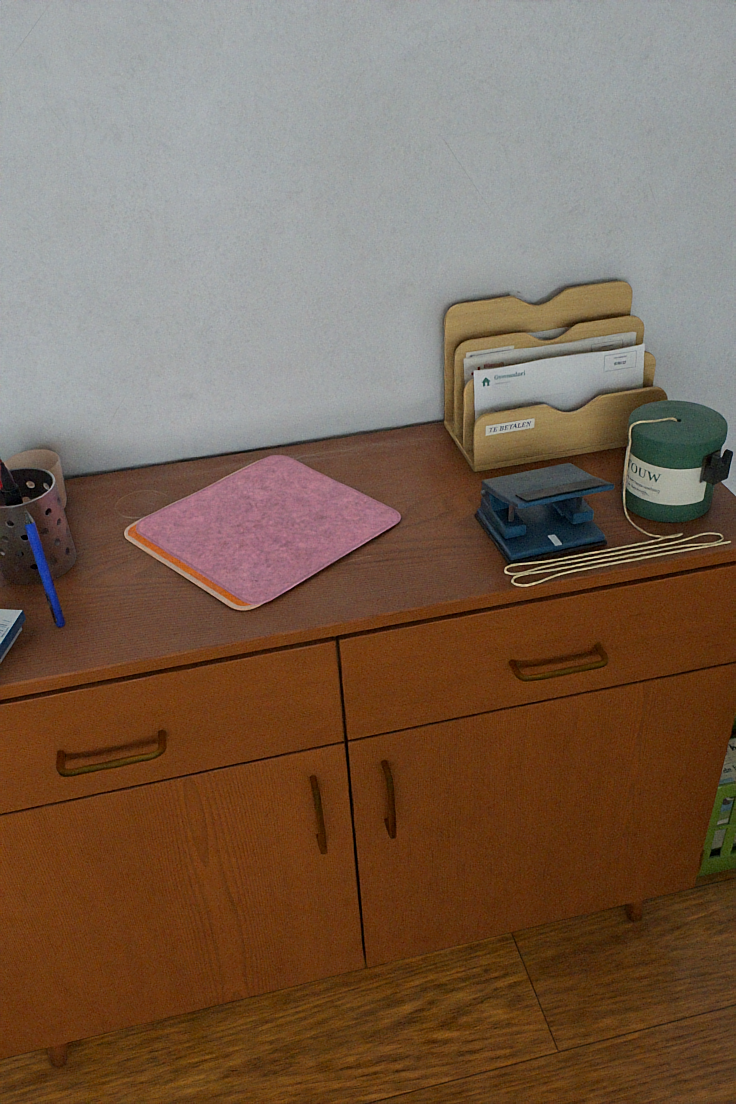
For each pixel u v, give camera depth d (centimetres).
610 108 114.3
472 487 117.2
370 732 107.4
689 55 113.0
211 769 105.4
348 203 113.5
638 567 102.9
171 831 109.0
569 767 118.9
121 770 101.9
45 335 114.2
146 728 99.4
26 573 104.3
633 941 149.3
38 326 113.5
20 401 118.0
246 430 127.1
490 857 125.7
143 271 112.6
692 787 127.0
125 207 108.3
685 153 119.6
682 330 133.8
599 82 112.4
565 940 150.0
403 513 113.3
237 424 126.3
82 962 118.5
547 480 105.6
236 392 123.7
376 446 126.4
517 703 110.2
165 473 123.2
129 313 115.0
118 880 111.6
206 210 110.4
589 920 152.5
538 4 106.2
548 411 117.5
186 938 120.5
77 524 114.6
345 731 107.6
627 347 123.6
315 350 122.9
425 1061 136.2
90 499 119.0
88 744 98.8
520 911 134.3
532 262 123.0
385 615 98.6
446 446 125.5
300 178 110.7
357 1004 143.3
